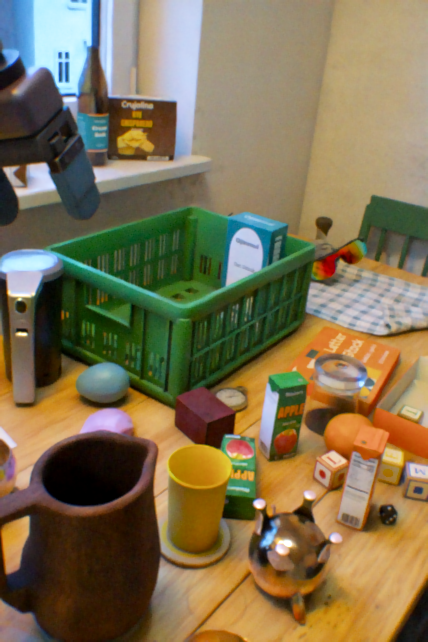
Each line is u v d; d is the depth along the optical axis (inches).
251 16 55.74
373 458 28.84
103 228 49.97
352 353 44.74
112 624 22.45
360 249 56.34
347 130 69.20
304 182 73.69
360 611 26.60
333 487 33.04
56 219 45.84
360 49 65.73
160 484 32.15
